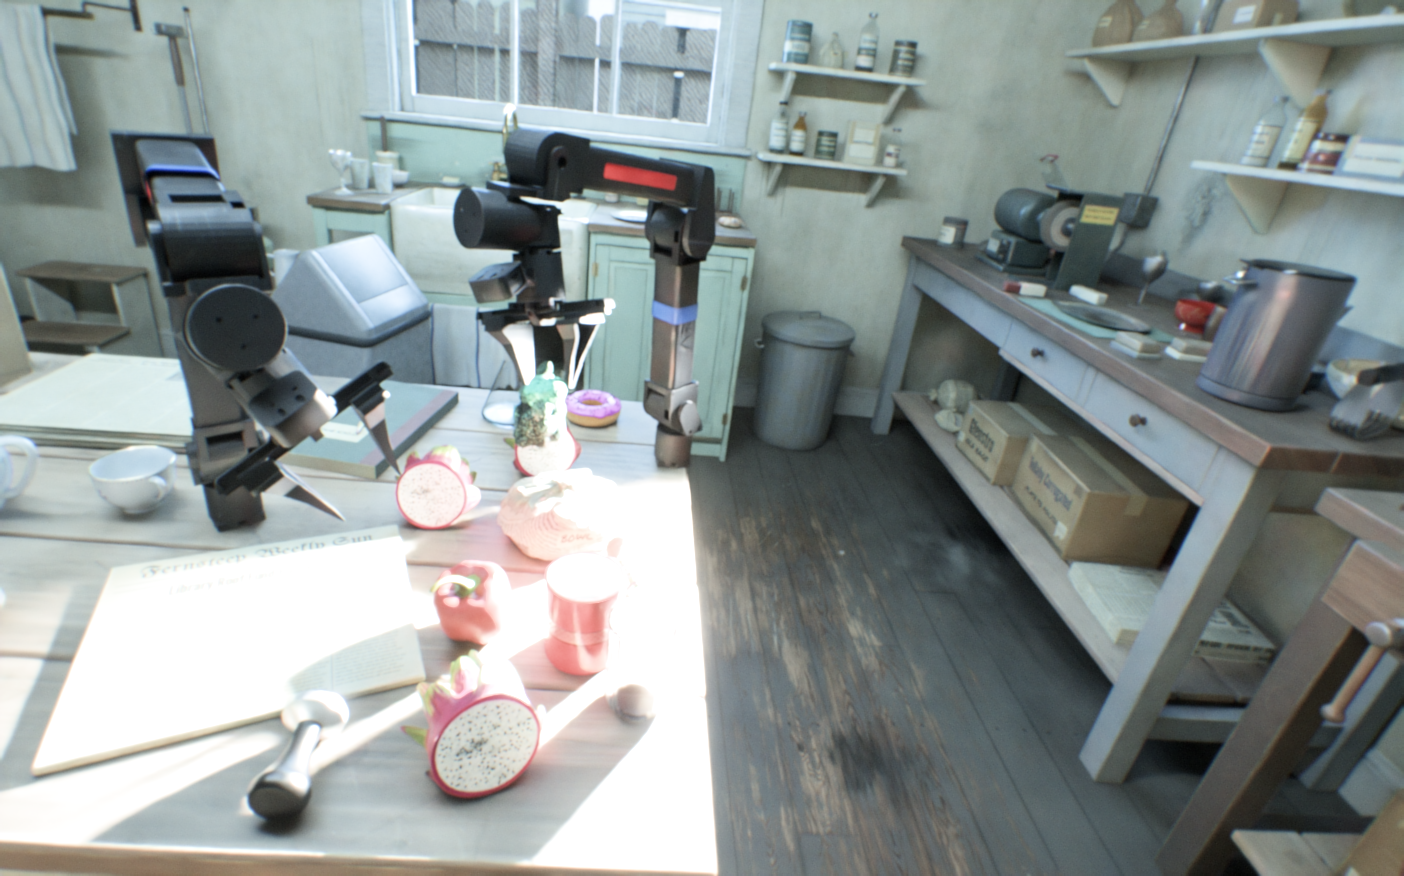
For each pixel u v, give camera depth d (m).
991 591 2.236
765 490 2.686
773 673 1.816
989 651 1.974
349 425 1.078
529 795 0.571
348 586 0.764
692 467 2.795
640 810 0.569
